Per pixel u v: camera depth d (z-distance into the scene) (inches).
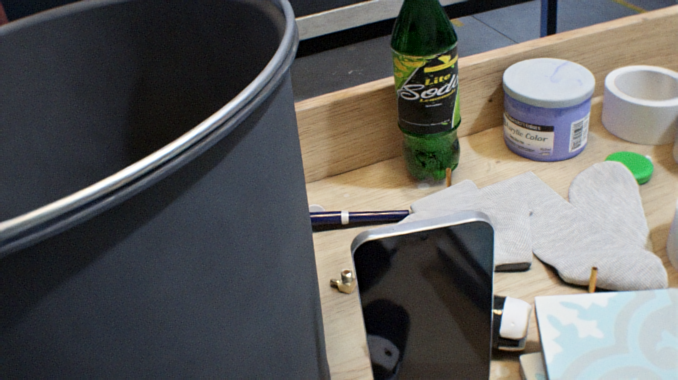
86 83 16.79
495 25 119.01
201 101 16.78
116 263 7.95
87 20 15.89
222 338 10.07
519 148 24.74
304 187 12.62
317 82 107.73
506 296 16.90
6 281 7.19
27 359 7.99
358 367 17.31
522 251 19.43
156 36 16.06
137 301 8.45
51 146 17.17
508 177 23.90
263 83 9.06
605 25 26.58
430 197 22.21
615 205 21.29
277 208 10.66
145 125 17.68
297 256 11.95
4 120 16.06
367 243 12.04
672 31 27.60
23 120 16.42
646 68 25.99
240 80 15.39
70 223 6.96
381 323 13.43
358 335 18.32
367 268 12.43
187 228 8.61
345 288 19.77
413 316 13.42
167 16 15.60
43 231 6.82
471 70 25.12
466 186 22.38
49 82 16.40
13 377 8.11
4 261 7.03
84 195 6.99
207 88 16.40
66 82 16.60
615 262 17.97
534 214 21.59
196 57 15.98
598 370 13.78
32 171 17.06
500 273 19.61
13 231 6.63
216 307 9.68
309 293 13.05
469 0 35.64
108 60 16.56
